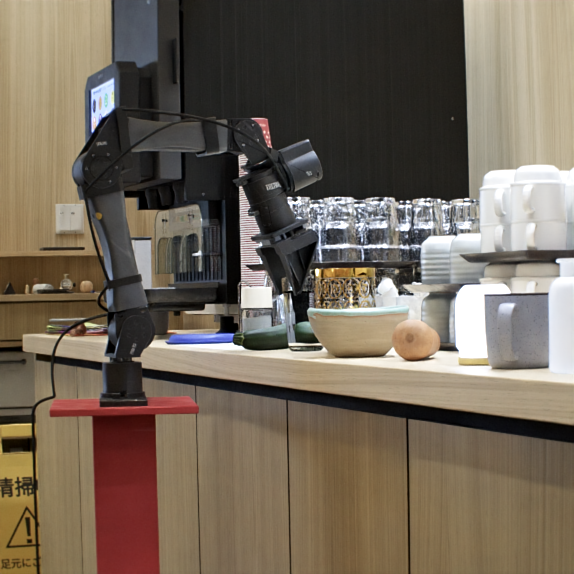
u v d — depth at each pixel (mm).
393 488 2073
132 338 2461
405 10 3602
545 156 3620
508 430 1871
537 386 1662
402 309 2311
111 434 2441
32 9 6165
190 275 3665
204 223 3495
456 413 1996
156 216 6357
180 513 2957
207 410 2791
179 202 3495
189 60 3405
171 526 3013
